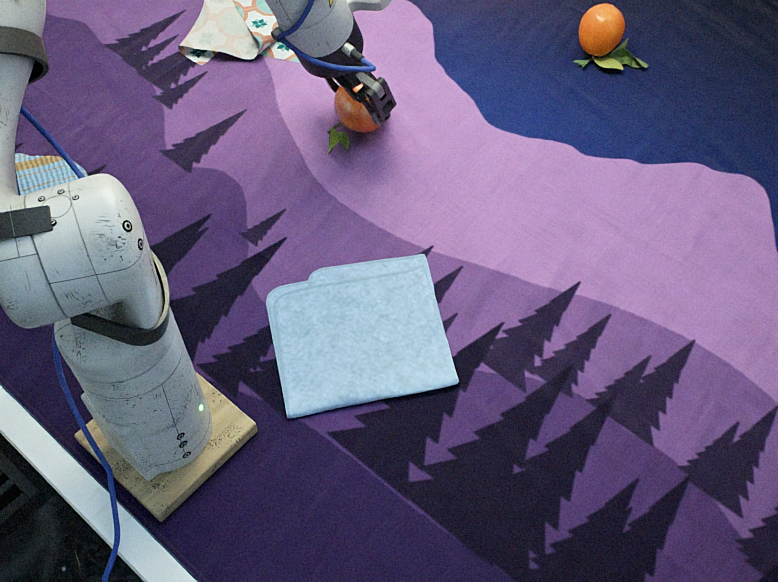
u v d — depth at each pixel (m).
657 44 1.210
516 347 0.936
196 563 0.810
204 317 0.967
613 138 1.109
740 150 1.092
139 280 0.623
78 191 0.609
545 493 0.841
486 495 0.841
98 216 0.599
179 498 0.833
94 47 1.233
